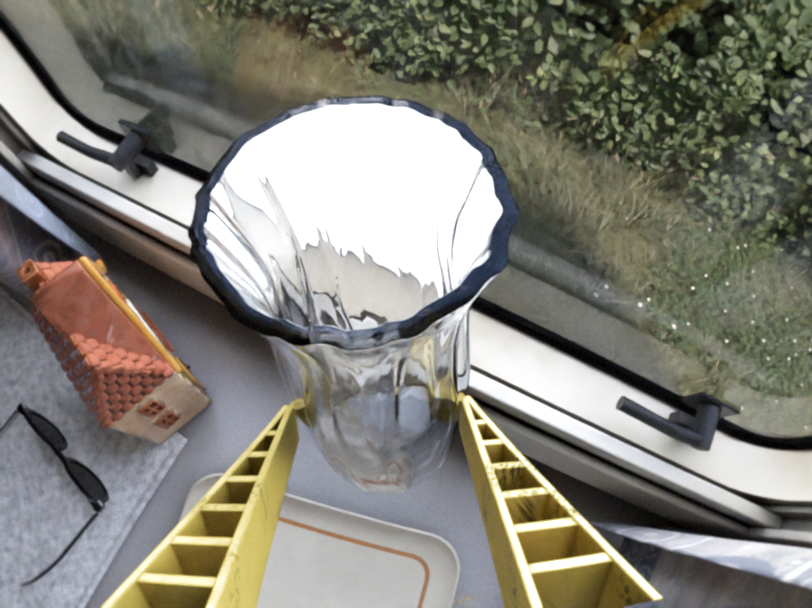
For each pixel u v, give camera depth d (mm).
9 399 417
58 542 375
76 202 374
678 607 268
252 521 111
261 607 378
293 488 421
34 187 393
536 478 120
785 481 292
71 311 264
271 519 128
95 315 278
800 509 275
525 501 115
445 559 400
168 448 419
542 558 105
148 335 316
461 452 444
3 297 453
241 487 125
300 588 387
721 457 328
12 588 354
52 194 378
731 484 319
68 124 373
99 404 287
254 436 434
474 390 323
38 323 319
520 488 129
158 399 345
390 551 404
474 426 150
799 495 273
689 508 323
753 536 310
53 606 354
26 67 309
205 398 422
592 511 431
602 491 439
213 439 430
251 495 118
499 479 128
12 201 289
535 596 82
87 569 371
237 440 431
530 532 102
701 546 254
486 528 126
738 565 206
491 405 355
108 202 349
